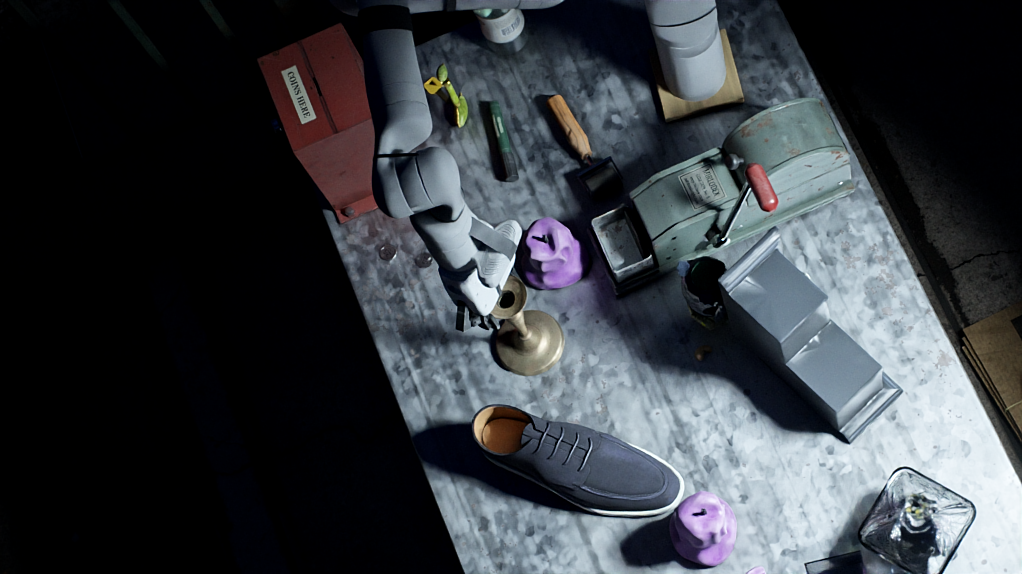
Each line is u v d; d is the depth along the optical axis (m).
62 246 3.674
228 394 3.684
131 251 3.744
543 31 2.946
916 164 3.637
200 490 3.633
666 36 2.663
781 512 2.671
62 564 3.618
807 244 2.785
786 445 2.699
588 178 2.862
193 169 3.687
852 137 3.671
